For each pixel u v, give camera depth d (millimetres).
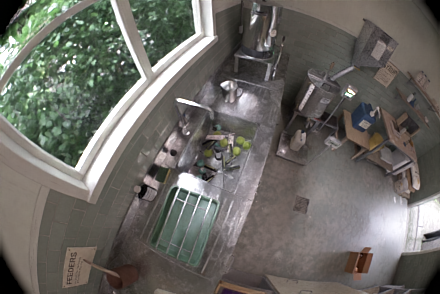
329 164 1806
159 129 784
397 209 1302
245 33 963
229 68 1344
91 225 427
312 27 1104
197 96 1048
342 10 747
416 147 1187
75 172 392
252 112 1071
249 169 876
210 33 895
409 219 1111
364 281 874
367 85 1254
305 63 1535
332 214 1483
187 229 656
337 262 1162
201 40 895
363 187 1601
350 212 1460
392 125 1145
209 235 701
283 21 1201
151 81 669
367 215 1392
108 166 481
